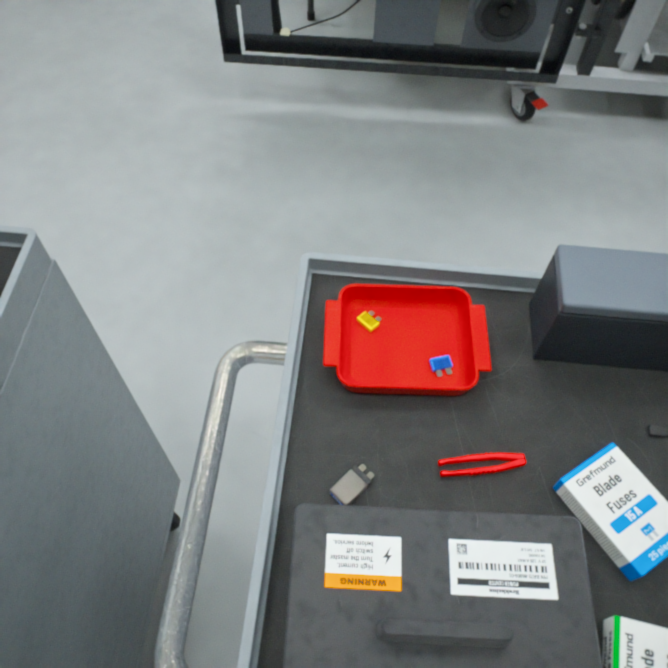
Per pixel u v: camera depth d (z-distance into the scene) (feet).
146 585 3.813
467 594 1.509
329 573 1.529
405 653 1.445
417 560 1.548
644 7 6.007
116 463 3.128
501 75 6.410
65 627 2.700
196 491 1.984
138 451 3.443
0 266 2.170
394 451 1.854
